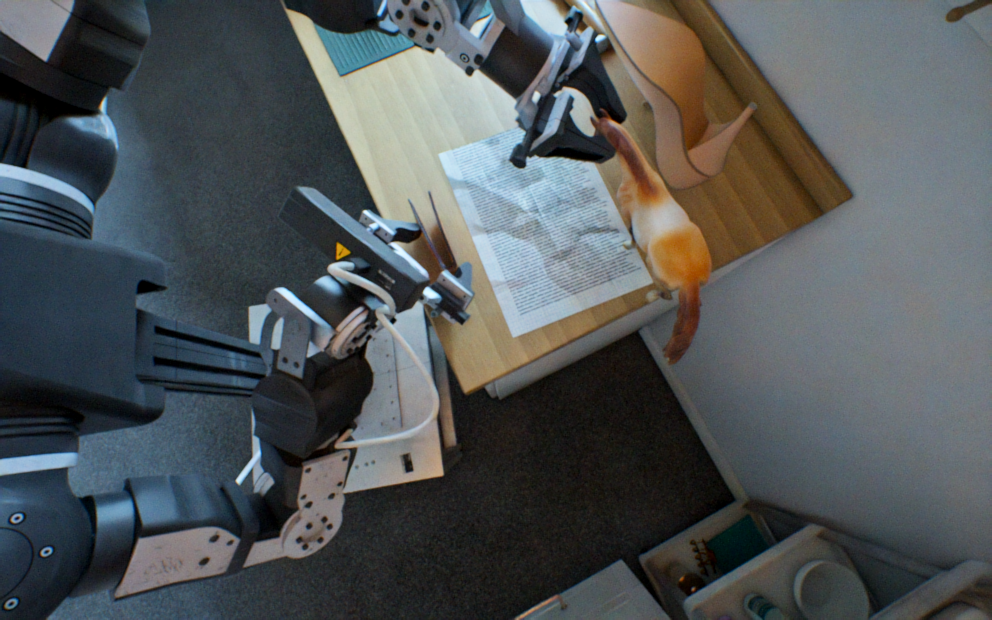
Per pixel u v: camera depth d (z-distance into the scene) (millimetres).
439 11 315
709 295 1032
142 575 327
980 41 414
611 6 469
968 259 504
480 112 670
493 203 633
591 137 388
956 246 509
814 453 930
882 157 541
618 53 468
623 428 1430
